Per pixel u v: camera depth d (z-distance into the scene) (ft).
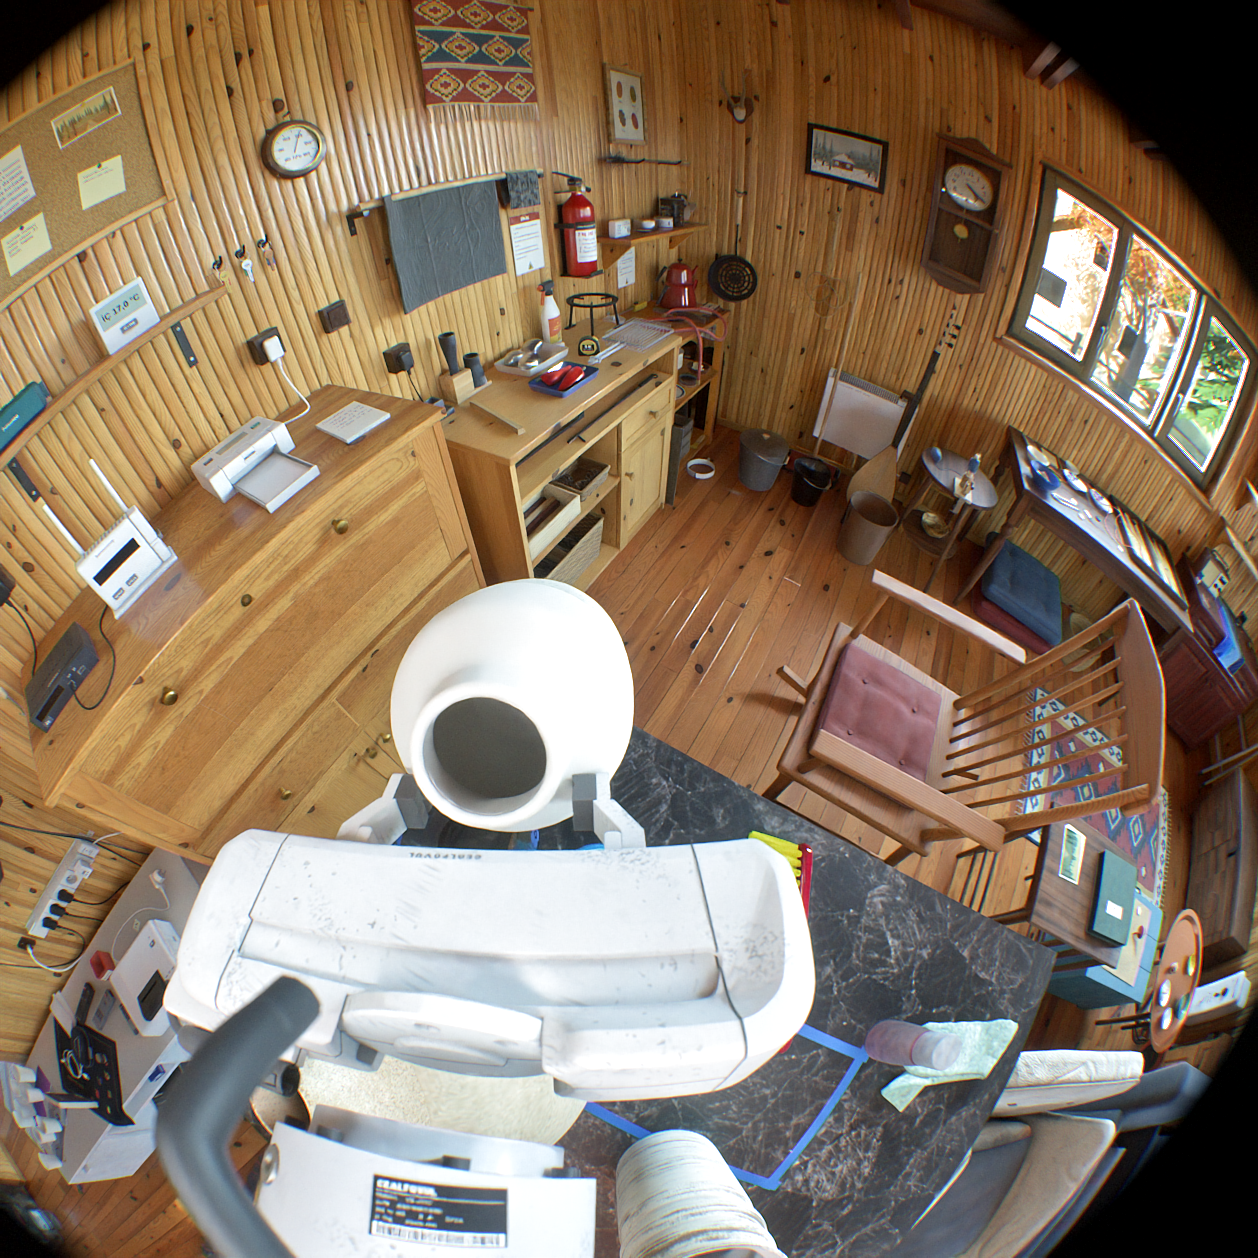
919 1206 0.634
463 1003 0.296
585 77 2.732
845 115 2.758
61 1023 2.072
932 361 4.622
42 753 1.569
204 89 0.870
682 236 5.616
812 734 3.596
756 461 6.863
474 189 2.893
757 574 6.406
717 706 5.384
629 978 0.350
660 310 5.912
